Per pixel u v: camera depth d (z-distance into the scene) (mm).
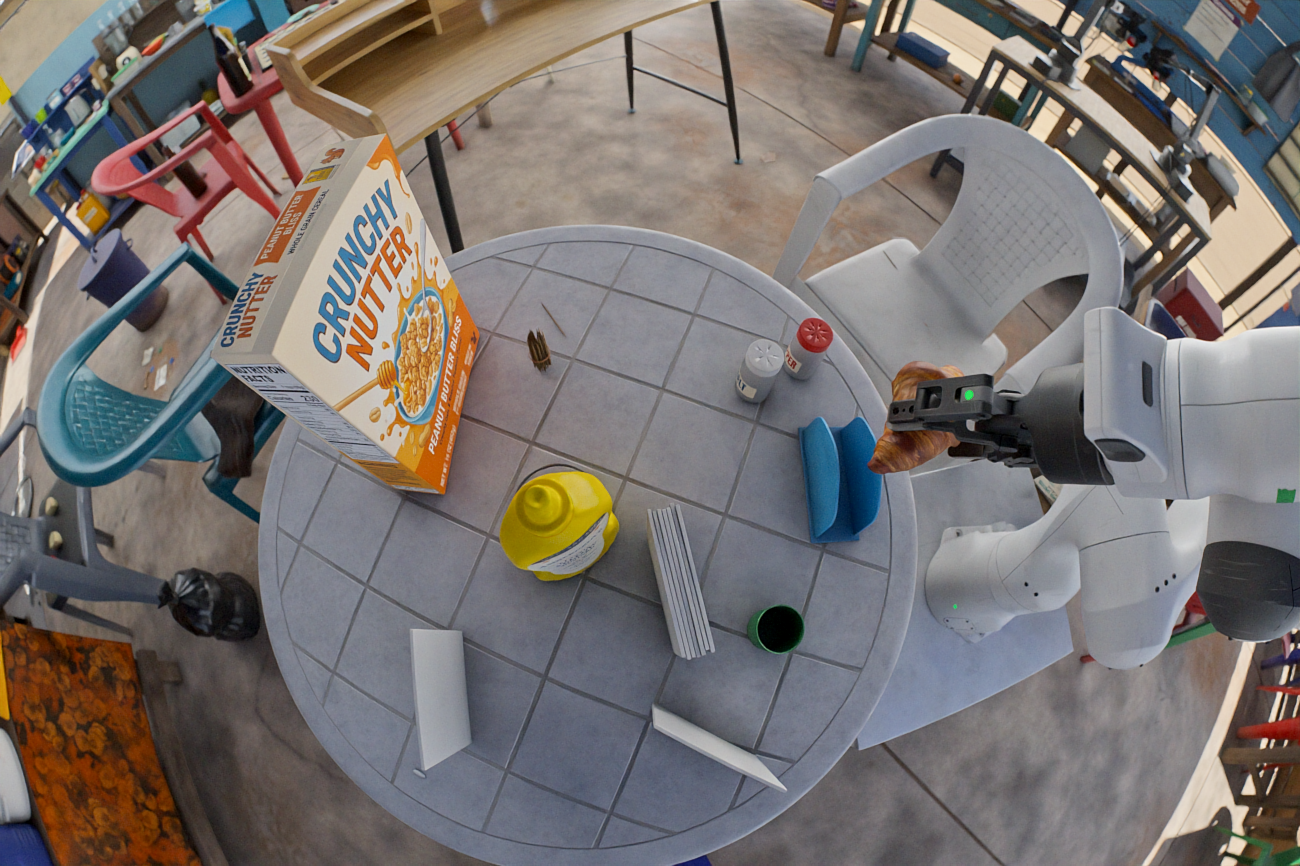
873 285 988
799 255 949
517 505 342
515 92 1887
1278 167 668
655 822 405
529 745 430
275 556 483
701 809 411
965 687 613
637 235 646
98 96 1141
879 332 940
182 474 1227
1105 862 797
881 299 975
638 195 1618
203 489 1214
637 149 1716
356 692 437
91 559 731
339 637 457
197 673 1007
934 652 634
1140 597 296
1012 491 723
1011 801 945
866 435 476
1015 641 635
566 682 455
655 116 1804
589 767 425
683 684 457
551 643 468
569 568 454
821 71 2035
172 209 1113
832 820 967
